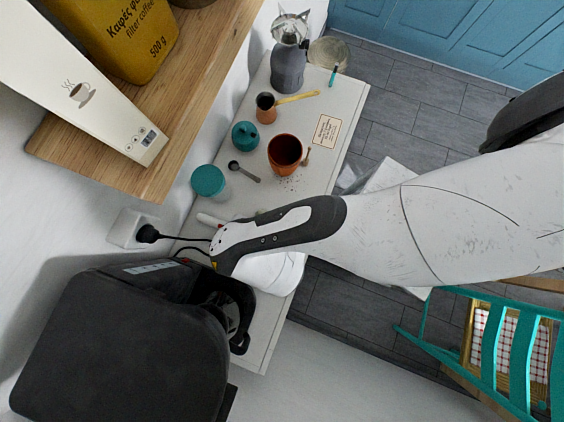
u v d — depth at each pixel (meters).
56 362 0.271
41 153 0.224
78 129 0.229
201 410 0.262
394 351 1.309
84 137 0.227
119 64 0.207
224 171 0.671
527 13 1.186
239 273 0.325
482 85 1.624
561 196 0.125
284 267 0.350
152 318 0.280
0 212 0.230
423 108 1.592
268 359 0.580
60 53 0.117
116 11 0.178
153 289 0.345
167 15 0.223
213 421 0.261
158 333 0.277
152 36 0.217
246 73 0.675
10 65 0.104
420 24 1.419
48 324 0.279
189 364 0.271
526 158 0.141
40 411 0.262
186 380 0.268
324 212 0.219
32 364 0.271
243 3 0.258
